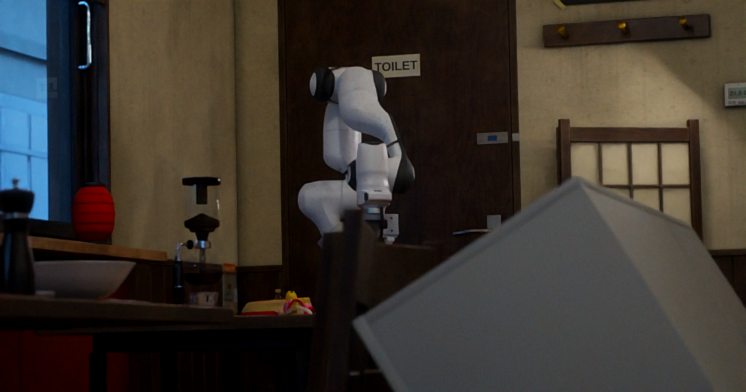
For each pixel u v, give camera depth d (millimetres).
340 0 7007
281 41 7055
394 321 2775
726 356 3026
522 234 2739
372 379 3452
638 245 2885
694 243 3681
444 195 6861
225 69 7010
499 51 6841
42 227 5736
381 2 6966
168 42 6551
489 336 2741
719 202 6607
